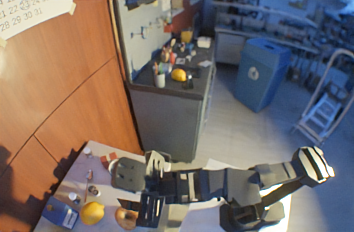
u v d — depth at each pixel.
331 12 2.704
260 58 1.635
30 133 0.440
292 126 1.840
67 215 0.415
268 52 1.532
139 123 1.237
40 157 0.487
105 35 0.745
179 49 1.418
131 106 1.198
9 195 0.339
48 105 0.507
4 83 0.321
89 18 0.606
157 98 1.015
